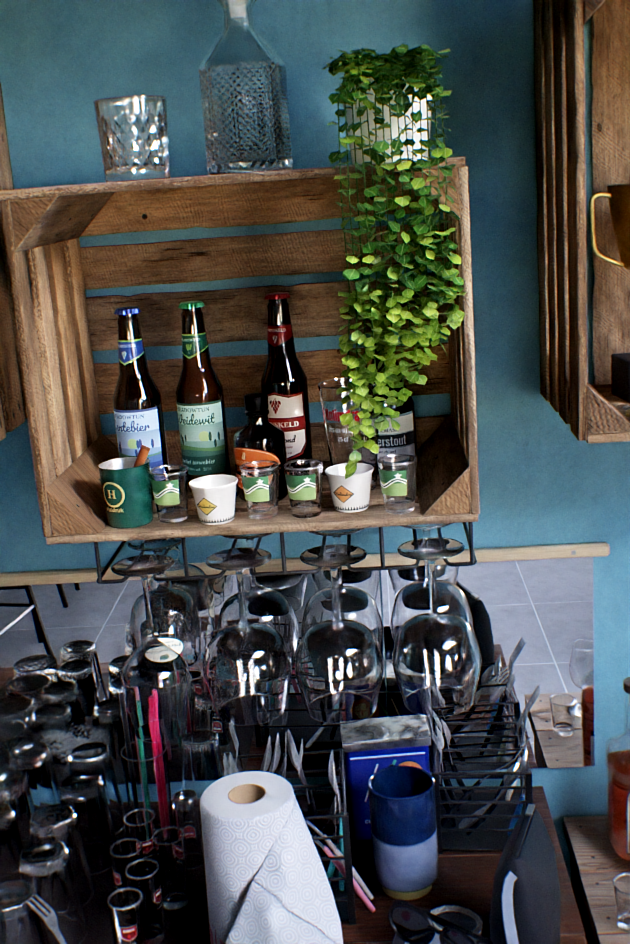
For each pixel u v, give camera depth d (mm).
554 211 1353
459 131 1472
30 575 1639
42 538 1640
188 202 1502
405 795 1489
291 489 1311
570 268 1257
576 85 1170
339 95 1153
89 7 1455
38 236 1287
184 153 1495
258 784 1300
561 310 1334
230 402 1568
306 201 1495
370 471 1322
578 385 1249
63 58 1472
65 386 1427
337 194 1491
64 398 1431
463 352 1269
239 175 1208
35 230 1250
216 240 1513
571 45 1177
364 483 1321
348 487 1317
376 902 1450
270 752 1471
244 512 1361
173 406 1573
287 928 1214
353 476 1310
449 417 1545
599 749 1683
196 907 1461
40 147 1501
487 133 1471
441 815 1530
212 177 1209
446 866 1514
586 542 1604
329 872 1461
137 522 1330
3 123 1480
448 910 1371
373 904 1446
